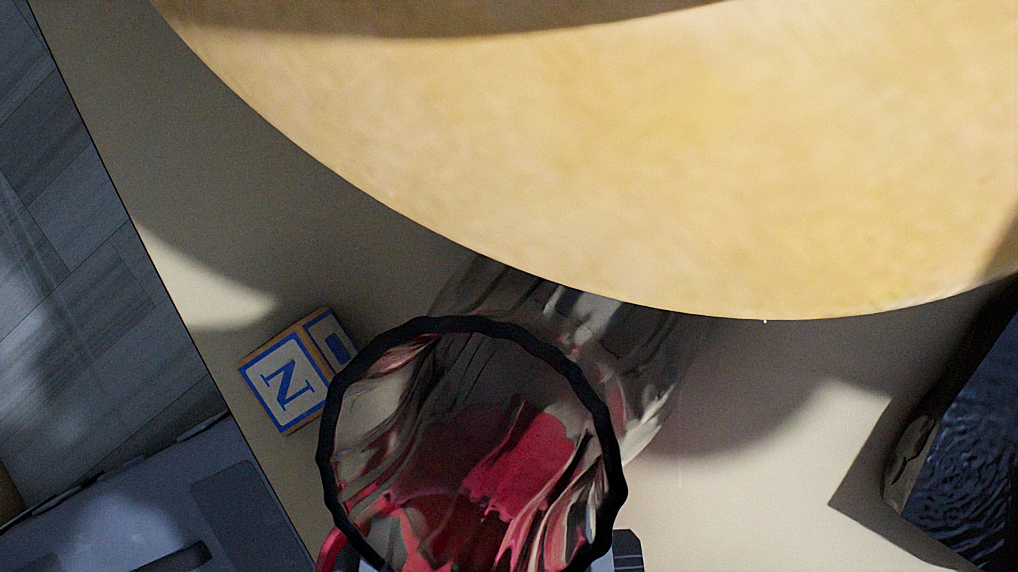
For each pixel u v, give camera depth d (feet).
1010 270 0.757
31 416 4.552
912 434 1.382
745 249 0.760
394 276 1.522
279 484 1.622
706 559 1.511
